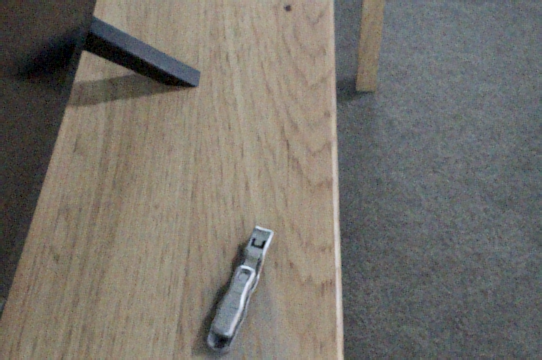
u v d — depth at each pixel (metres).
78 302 0.549
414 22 1.578
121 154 0.629
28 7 0.499
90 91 0.671
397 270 1.232
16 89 0.483
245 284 0.543
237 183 0.612
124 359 0.524
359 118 1.424
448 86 1.473
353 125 1.414
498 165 1.360
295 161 0.626
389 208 1.304
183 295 0.553
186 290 0.555
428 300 1.201
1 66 0.460
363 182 1.336
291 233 0.584
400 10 1.600
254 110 0.659
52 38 0.545
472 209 1.304
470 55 1.522
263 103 0.664
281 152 0.631
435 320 1.181
